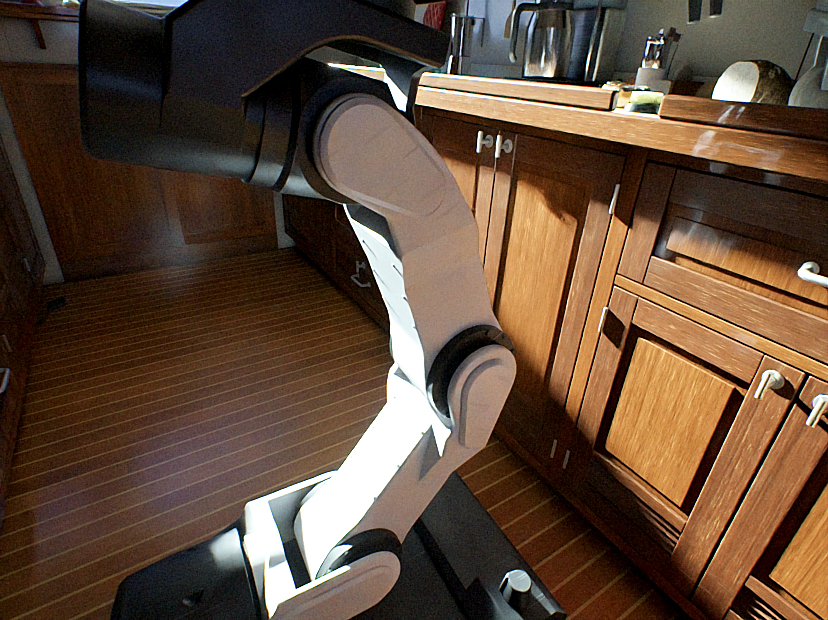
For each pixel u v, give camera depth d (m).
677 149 0.664
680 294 0.747
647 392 0.840
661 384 0.813
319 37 0.367
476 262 0.570
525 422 1.160
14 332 1.351
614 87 0.854
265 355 1.684
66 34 1.785
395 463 0.674
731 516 0.756
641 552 0.924
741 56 1.008
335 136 0.384
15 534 1.028
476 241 0.541
